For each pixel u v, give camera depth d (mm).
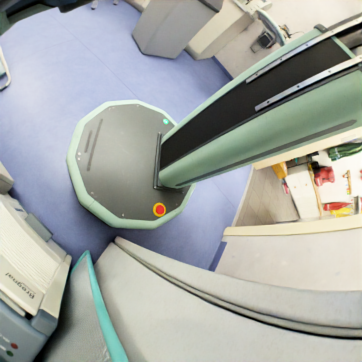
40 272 198
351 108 118
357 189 1657
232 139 283
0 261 109
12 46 330
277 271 579
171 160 471
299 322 67
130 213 460
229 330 95
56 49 536
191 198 936
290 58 180
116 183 453
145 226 485
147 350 115
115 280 305
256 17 991
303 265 503
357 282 265
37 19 401
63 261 373
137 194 488
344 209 1952
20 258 168
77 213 550
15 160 406
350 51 89
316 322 56
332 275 369
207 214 988
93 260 542
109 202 428
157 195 531
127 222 449
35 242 284
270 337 69
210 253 934
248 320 93
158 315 156
